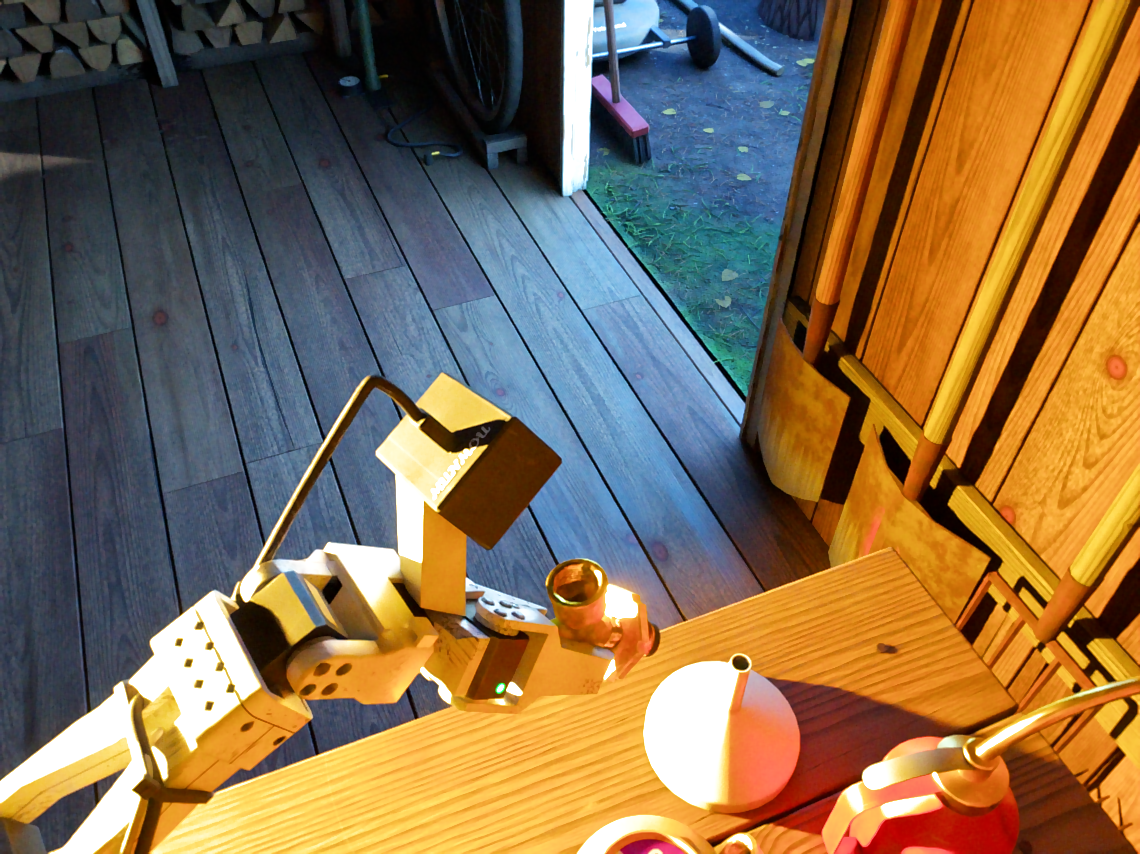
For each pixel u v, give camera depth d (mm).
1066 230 1037
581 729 658
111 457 1846
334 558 389
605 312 2156
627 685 681
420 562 386
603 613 450
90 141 2630
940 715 668
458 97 2724
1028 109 1040
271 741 346
